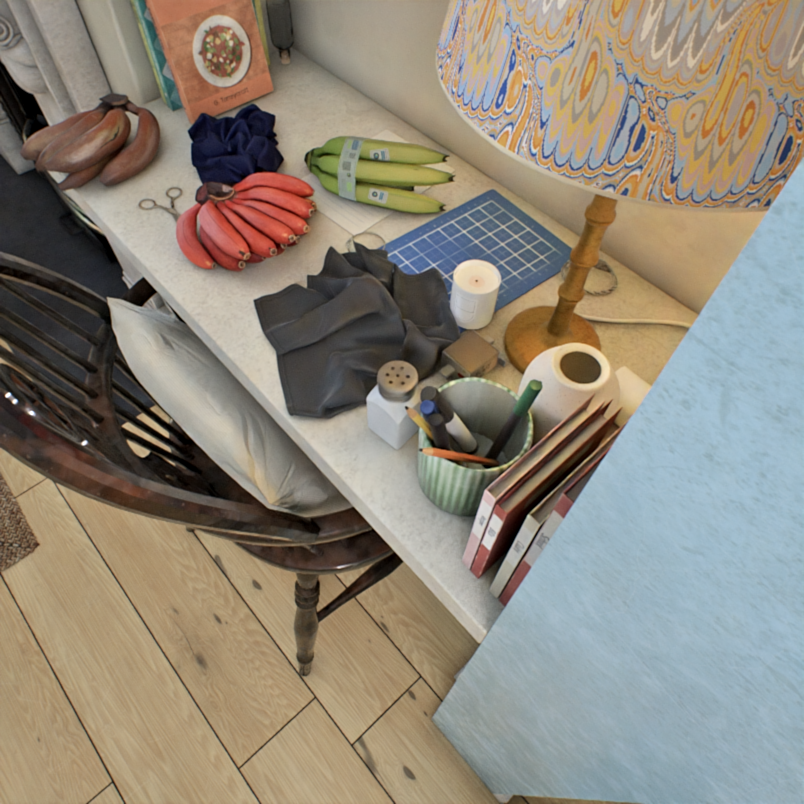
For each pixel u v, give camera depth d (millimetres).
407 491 610
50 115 1171
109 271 1862
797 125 318
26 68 1016
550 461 463
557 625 391
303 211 769
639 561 270
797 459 174
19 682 1229
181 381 764
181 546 1393
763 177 336
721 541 220
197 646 1273
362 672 1251
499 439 574
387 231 824
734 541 214
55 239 1936
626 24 301
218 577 1355
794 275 144
